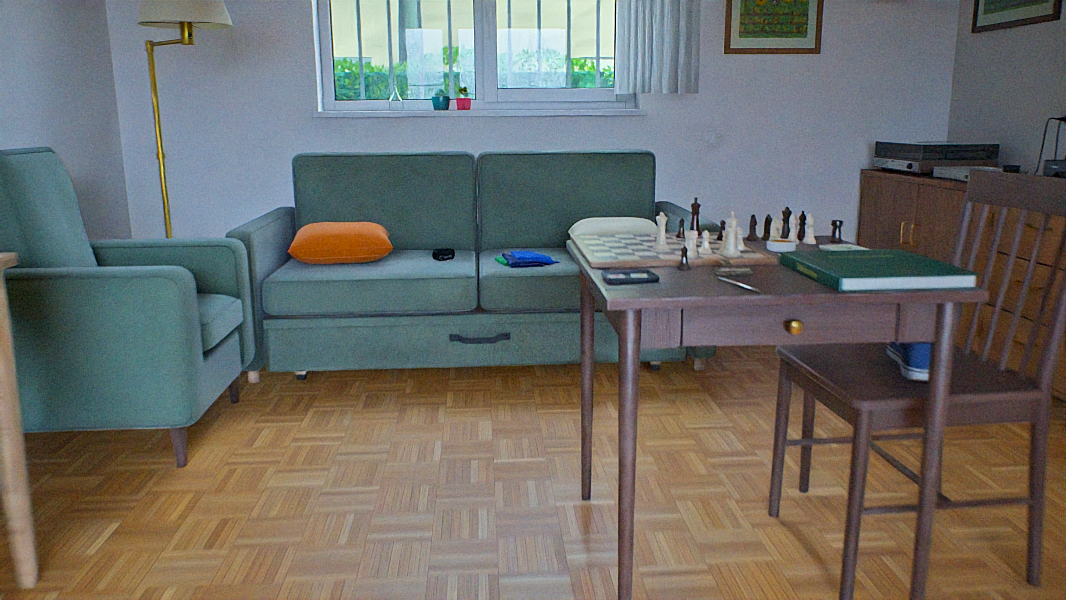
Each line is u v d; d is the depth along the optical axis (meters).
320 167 3.678
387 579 1.877
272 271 3.362
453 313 3.239
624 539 1.612
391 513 2.186
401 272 3.198
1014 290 2.912
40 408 2.355
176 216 3.923
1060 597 1.790
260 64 3.803
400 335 3.201
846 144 4.072
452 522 2.136
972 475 2.389
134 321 2.319
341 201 3.719
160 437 2.712
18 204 2.402
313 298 3.141
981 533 2.062
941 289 1.525
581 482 2.245
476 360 3.246
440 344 3.222
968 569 1.901
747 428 2.754
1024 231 2.852
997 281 3.007
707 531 2.081
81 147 3.447
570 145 3.980
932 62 4.015
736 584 1.848
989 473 2.401
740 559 1.950
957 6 3.966
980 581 1.853
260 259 3.193
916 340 1.574
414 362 3.229
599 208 3.801
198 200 3.914
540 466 2.470
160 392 2.369
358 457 2.543
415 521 2.143
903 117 4.063
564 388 3.165
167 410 2.383
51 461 2.529
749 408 2.938
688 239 1.795
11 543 1.827
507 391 3.135
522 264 3.273
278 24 3.771
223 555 1.984
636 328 1.518
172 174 3.880
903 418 1.710
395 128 3.906
